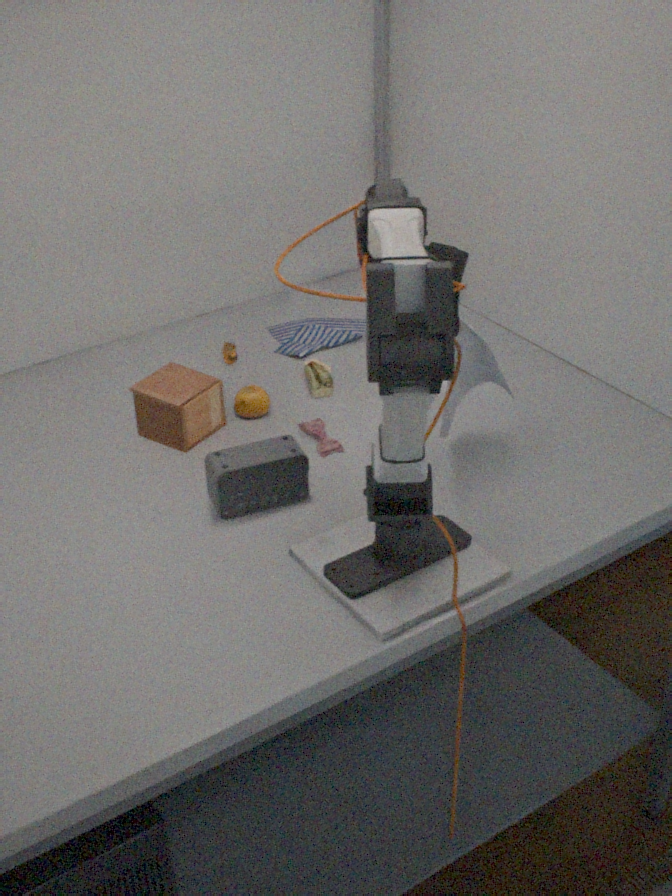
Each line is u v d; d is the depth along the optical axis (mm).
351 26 2022
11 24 1677
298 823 1824
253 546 1513
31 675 1311
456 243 2088
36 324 1928
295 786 1889
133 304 2022
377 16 2035
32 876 1427
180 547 1514
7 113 1735
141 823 1498
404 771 1913
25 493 1628
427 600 1393
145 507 1594
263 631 1370
